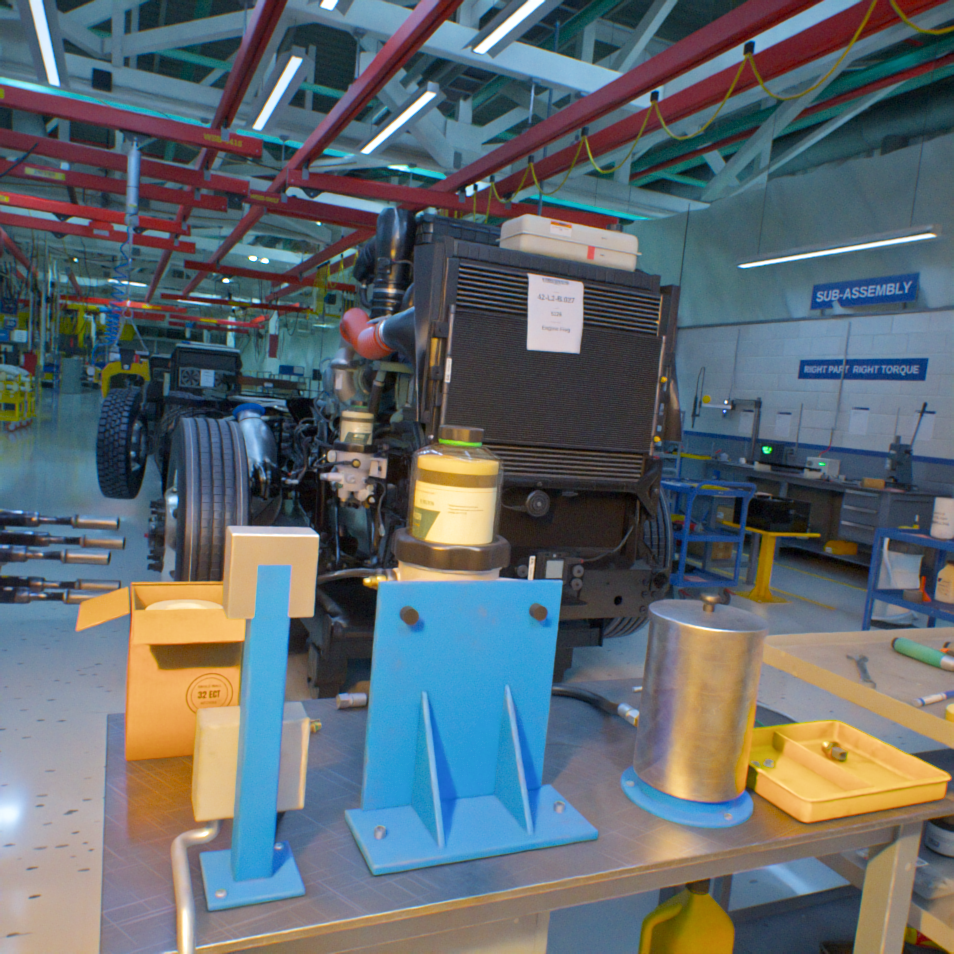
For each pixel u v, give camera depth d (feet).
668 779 3.665
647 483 9.818
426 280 8.615
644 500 9.835
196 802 2.881
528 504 9.157
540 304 9.022
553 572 9.199
